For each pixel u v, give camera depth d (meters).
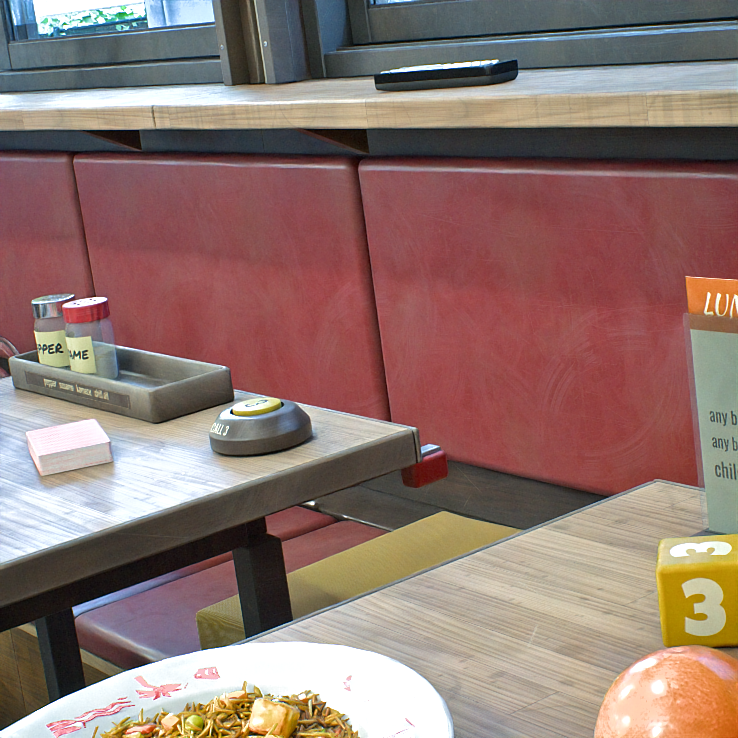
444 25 1.983
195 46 2.346
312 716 0.816
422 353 1.948
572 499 1.859
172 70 2.384
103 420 1.516
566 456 1.794
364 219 1.994
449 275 1.876
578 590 0.980
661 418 1.670
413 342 1.956
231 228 2.204
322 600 1.650
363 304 2.017
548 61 1.795
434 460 1.414
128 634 1.773
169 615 1.810
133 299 2.456
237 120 1.922
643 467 1.706
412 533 1.805
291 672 0.852
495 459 1.889
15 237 2.713
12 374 1.685
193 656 0.877
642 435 1.697
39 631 1.720
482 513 1.991
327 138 1.899
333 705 0.820
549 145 1.757
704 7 1.674
